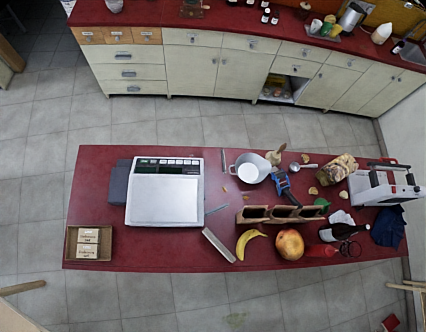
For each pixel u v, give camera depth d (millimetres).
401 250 1043
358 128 2395
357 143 2329
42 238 1659
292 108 2332
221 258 926
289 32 1425
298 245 864
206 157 1044
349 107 2211
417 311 1765
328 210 1041
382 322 1793
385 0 1398
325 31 1414
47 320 1492
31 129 1903
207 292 1723
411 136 1933
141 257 887
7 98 1960
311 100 2140
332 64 1645
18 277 1545
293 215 942
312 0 1469
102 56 1547
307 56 1587
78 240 837
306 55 1545
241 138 2142
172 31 1384
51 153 1866
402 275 1963
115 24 1274
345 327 1759
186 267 900
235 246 948
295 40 1427
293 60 1639
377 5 1446
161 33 1396
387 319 1795
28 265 1583
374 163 941
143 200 858
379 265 1962
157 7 1342
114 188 876
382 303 1859
